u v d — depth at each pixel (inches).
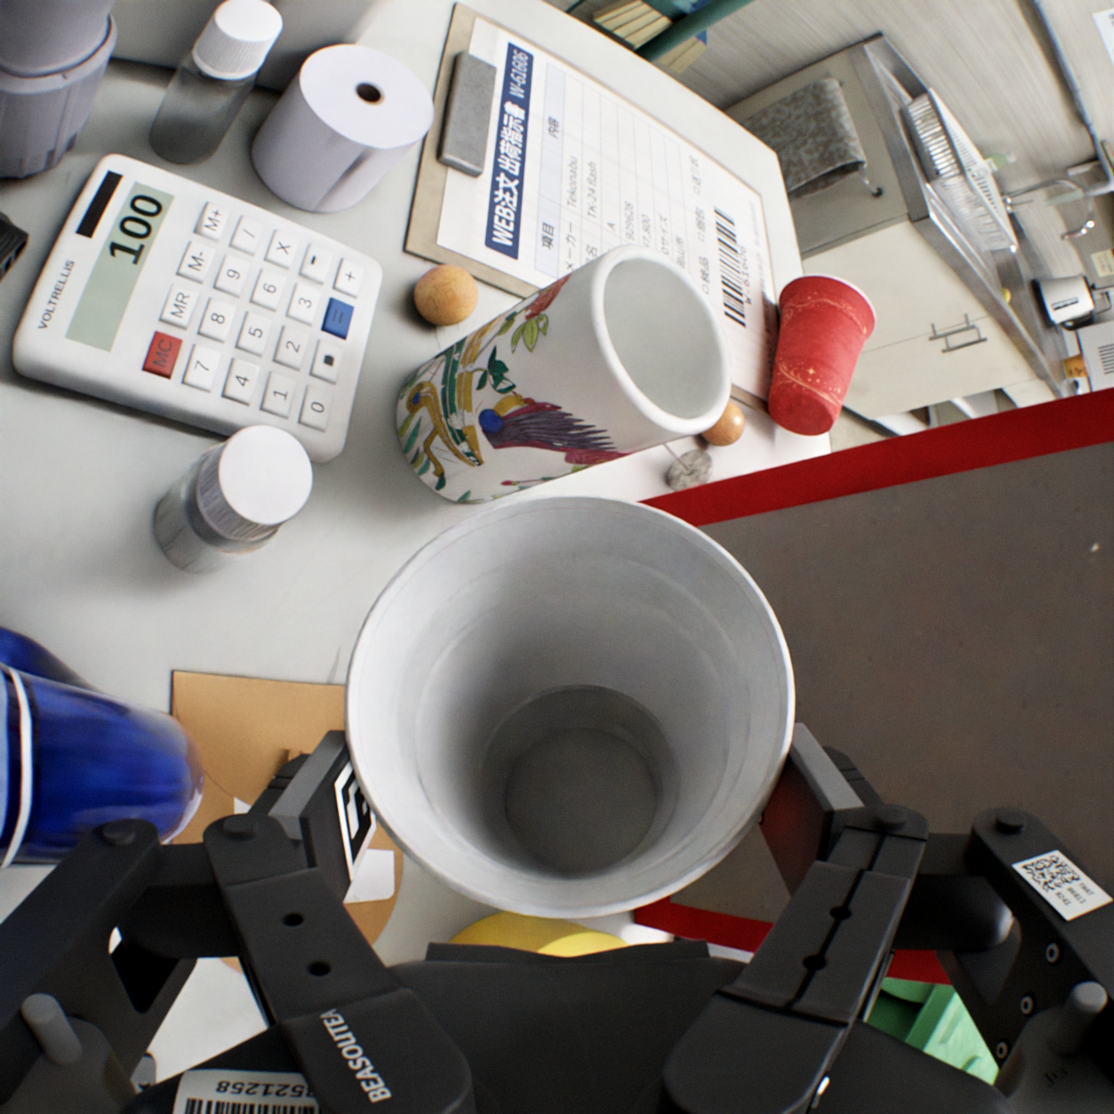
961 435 9.62
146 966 3.39
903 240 49.36
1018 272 71.79
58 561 8.87
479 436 11.19
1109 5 30.97
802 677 11.91
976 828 3.37
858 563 11.12
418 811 5.26
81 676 8.04
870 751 10.82
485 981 2.68
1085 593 8.07
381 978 2.38
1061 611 8.38
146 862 3.38
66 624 8.86
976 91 50.44
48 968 2.30
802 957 2.38
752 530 12.77
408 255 13.26
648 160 18.43
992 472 9.25
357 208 12.63
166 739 4.99
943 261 51.35
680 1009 2.45
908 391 80.70
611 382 9.05
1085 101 45.52
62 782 3.55
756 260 21.12
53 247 8.92
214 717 10.02
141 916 3.39
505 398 10.40
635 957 2.86
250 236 10.49
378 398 12.55
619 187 17.37
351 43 10.38
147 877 3.36
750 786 4.86
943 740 9.81
